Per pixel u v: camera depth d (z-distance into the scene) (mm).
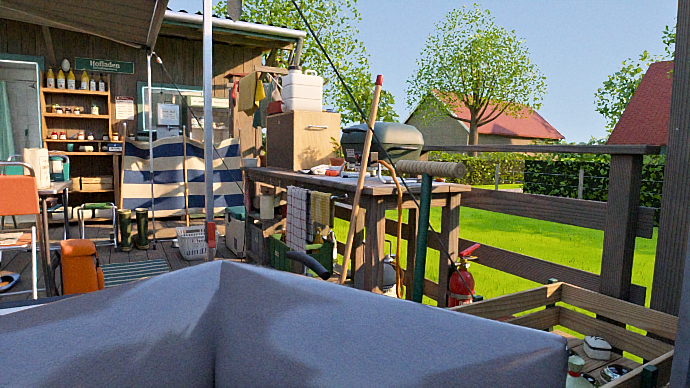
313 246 2584
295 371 609
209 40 1223
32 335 536
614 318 1308
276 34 5155
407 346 576
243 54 6194
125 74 5458
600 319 1367
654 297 1286
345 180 1944
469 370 537
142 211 3795
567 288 1450
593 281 1453
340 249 3169
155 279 737
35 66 6653
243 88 3789
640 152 1223
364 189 1624
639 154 1256
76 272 2073
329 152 2818
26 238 2187
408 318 611
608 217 1334
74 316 590
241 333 686
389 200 1680
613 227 1321
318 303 677
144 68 5563
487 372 531
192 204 4407
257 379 635
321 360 601
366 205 1673
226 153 4518
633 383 847
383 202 1648
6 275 2711
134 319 634
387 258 2010
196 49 5859
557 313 1475
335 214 3220
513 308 1348
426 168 799
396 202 1698
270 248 2854
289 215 2210
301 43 5342
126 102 5496
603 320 1358
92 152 4851
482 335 558
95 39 5245
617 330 1300
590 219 1456
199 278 789
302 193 2051
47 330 552
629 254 1314
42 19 3143
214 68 6010
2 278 2755
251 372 644
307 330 639
